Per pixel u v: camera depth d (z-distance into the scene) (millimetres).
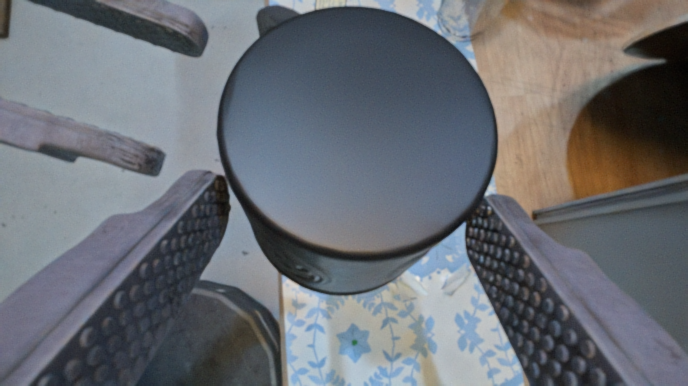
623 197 292
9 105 128
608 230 311
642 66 465
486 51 459
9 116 127
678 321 255
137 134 1319
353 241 93
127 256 69
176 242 82
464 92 109
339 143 100
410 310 401
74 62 1354
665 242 259
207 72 1370
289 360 387
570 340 65
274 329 1134
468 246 120
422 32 114
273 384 966
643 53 370
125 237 74
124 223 78
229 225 1279
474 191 100
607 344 59
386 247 93
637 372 55
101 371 58
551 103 451
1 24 1335
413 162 101
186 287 91
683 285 248
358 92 106
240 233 1276
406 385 388
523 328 81
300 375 385
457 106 107
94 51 1365
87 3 141
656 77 463
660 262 264
